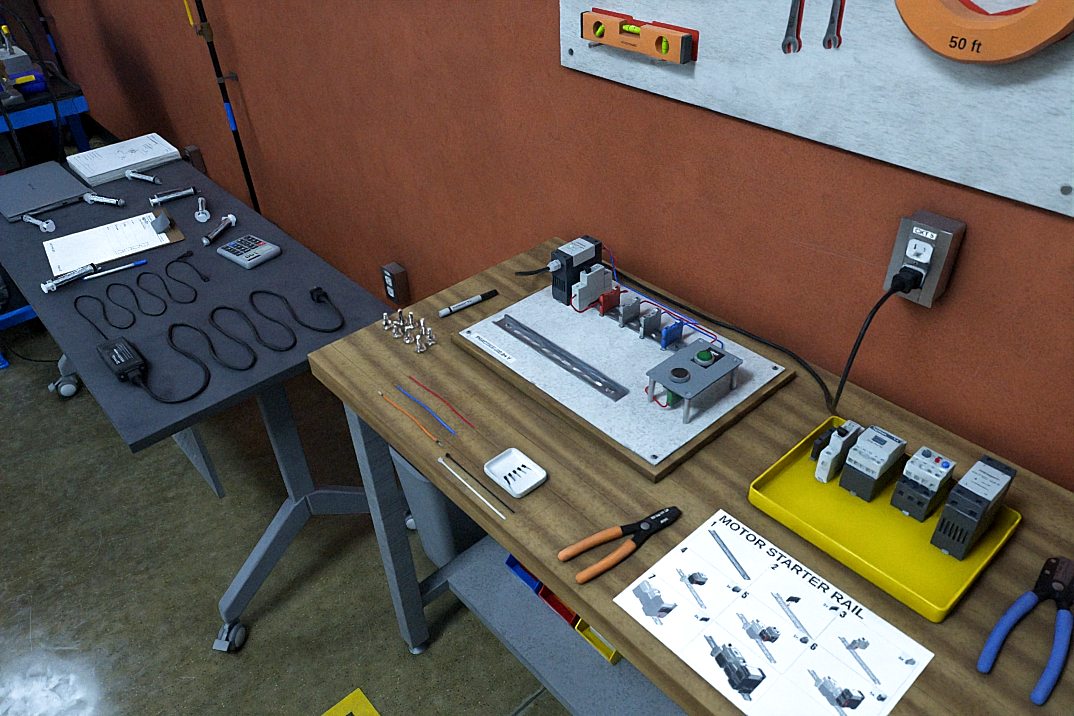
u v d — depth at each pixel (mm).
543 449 1165
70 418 2667
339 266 2775
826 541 981
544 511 1069
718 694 851
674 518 1040
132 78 3724
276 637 1957
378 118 2106
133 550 2197
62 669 1911
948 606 892
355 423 1439
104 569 2148
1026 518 1025
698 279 1459
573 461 1142
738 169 1281
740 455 1138
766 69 1145
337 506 1973
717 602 942
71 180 2351
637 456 1120
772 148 1215
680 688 865
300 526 1917
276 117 2625
